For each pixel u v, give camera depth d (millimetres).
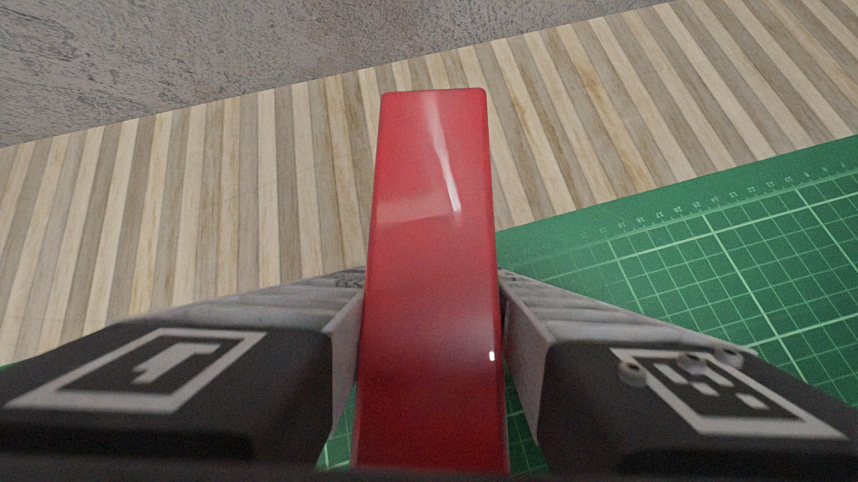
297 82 194
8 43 142
